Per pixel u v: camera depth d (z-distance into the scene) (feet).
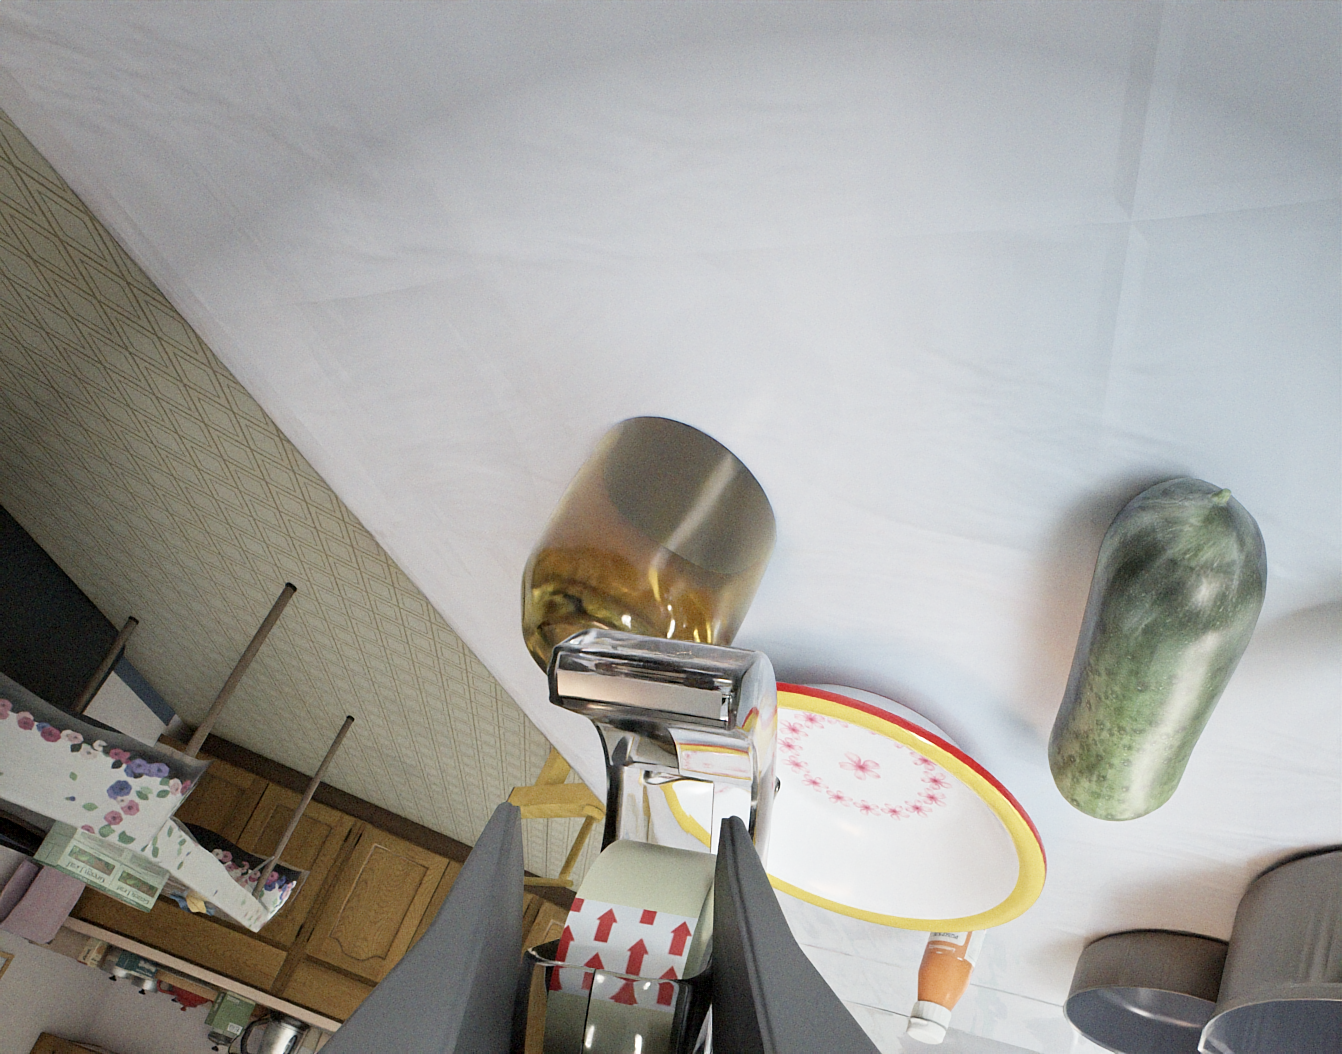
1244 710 1.015
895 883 1.651
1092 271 0.613
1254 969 1.236
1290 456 0.694
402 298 0.827
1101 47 0.507
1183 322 0.625
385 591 5.586
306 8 0.636
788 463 0.886
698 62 0.576
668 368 0.812
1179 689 0.814
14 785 5.050
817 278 0.683
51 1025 9.565
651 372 0.822
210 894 6.398
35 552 6.533
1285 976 1.171
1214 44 0.492
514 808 0.360
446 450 1.015
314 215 0.778
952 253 0.632
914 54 0.536
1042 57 0.518
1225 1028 1.461
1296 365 0.626
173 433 4.665
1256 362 0.634
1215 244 0.573
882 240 0.639
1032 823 1.192
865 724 1.071
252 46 0.672
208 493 5.106
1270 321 0.605
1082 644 0.870
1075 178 0.565
